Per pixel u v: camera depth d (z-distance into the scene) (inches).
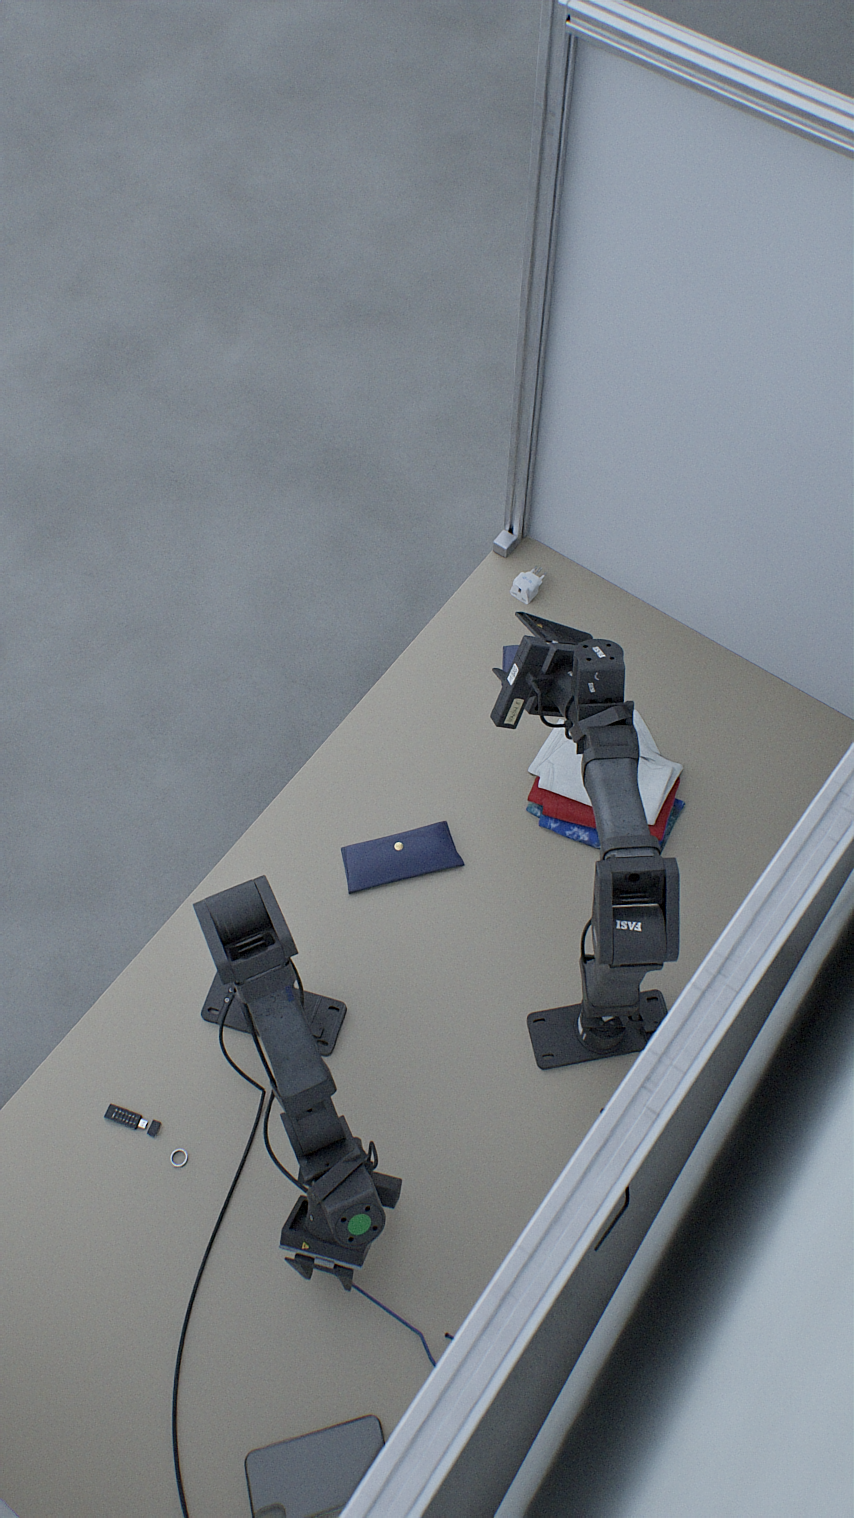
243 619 121.22
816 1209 29.93
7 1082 102.48
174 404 132.97
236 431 131.27
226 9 159.80
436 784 79.51
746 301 62.28
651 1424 37.05
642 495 77.32
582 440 77.00
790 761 79.72
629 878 59.08
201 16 159.31
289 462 129.39
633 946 58.23
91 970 106.32
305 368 134.80
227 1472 63.62
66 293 139.97
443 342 135.99
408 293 139.14
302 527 125.81
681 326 65.86
